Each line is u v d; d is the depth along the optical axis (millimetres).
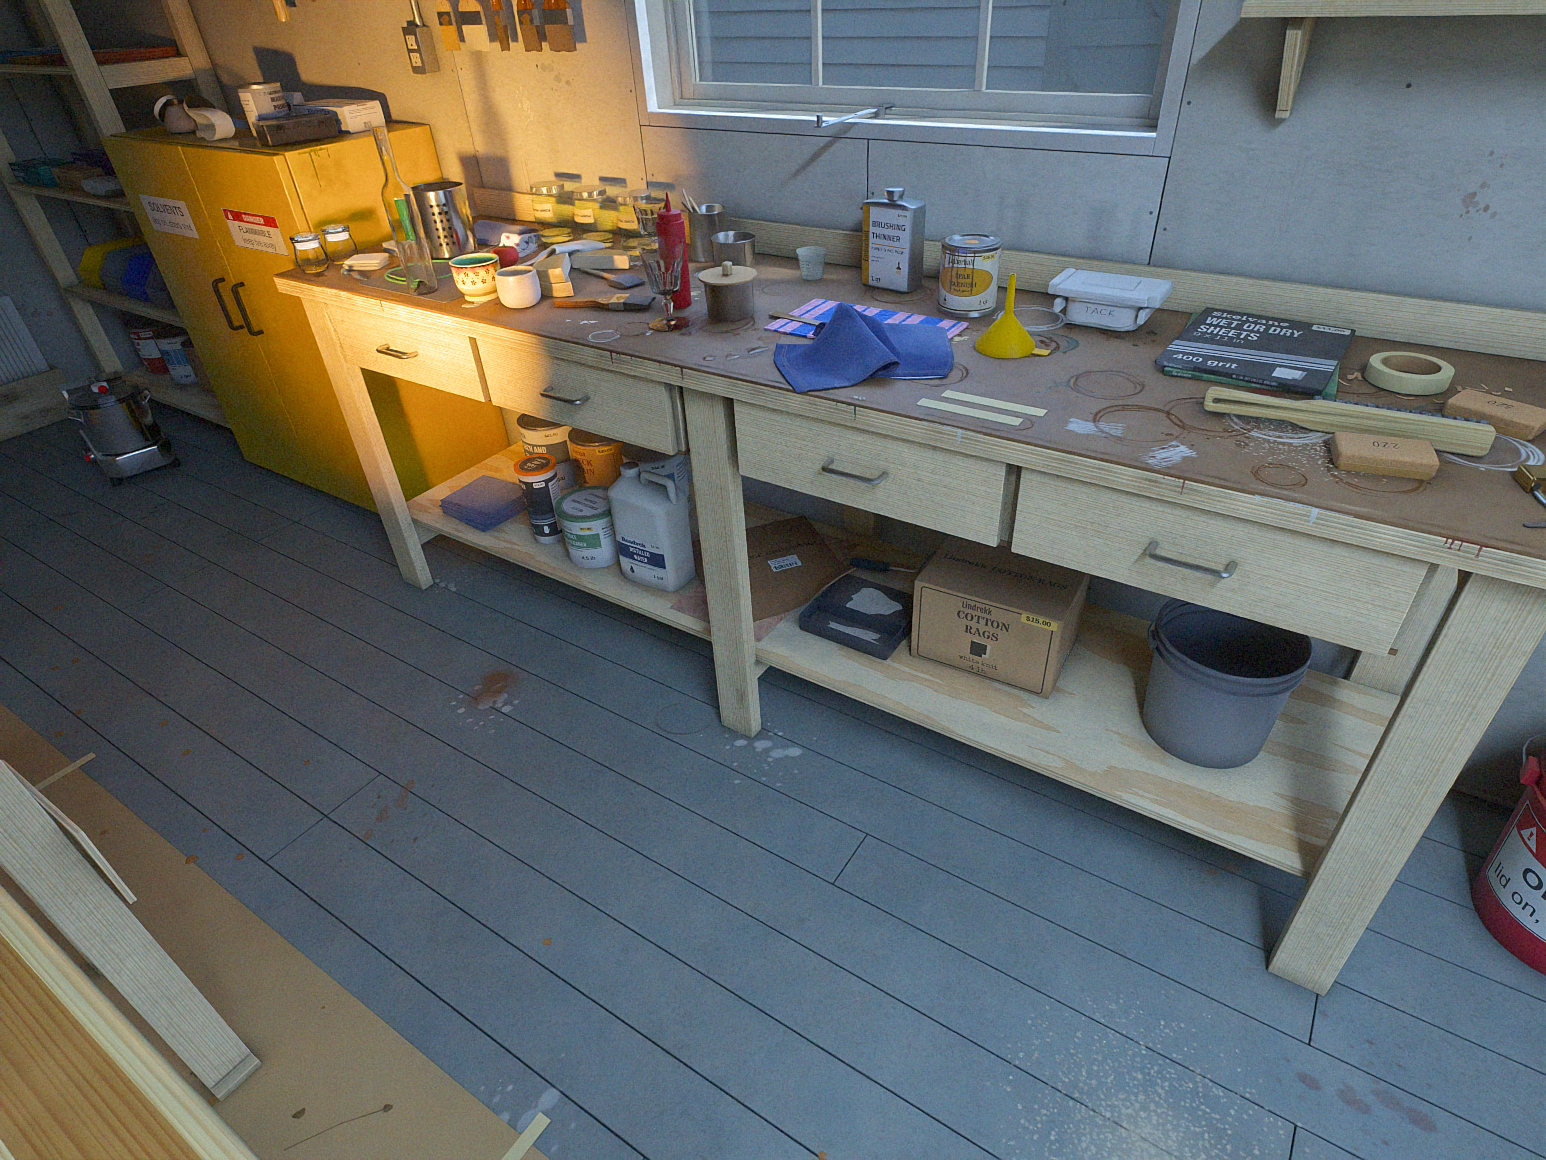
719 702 2010
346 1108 1390
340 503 2999
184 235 2553
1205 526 1144
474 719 2104
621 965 1571
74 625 2486
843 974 1539
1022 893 1655
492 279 1804
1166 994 1485
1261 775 1572
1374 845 1270
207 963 1607
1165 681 1560
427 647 2337
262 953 1619
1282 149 1411
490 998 1530
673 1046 1449
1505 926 1514
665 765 1957
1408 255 1392
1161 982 1503
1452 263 1367
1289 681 1451
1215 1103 1344
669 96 2068
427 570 2547
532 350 1685
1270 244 1487
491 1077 1421
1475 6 1092
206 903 1712
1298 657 1528
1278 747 1624
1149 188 1543
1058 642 1665
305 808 1900
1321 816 1494
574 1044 1459
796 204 1938
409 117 2460
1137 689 1766
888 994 1510
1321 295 1466
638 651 2286
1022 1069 1397
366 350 2029
